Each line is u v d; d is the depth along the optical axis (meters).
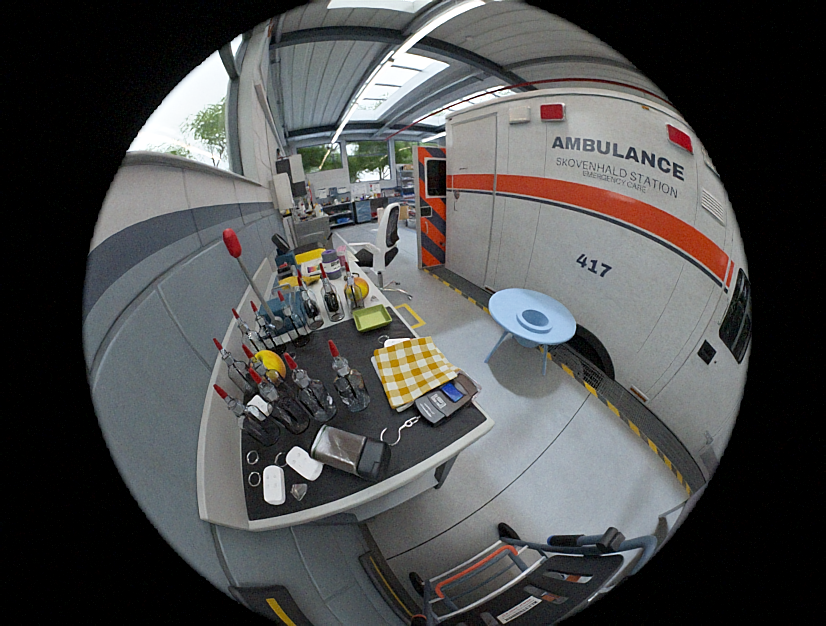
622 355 1.051
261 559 0.101
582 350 1.412
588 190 0.923
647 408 0.847
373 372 0.380
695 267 0.410
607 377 1.181
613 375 1.126
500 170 1.479
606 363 1.175
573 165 0.923
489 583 0.354
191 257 0.257
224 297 0.391
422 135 5.758
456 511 0.685
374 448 0.215
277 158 1.805
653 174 0.457
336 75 1.580
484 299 2.151
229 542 0.081
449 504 0.717
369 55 1.200
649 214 0.611
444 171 7.377
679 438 0.500
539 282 1.614
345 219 6.310
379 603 0.189
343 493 0.204
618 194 0.747
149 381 0.102
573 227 1.151
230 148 0.648
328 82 1.716
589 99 0.499
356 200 6.118
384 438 0.274
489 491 0.746
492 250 1.987
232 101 0.431
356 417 0.303
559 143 0.913
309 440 0.265
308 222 2.245
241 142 0.691
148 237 0.116
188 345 0.214
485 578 0.382
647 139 0.348
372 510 0.516
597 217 0.954
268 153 1.258
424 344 0.420
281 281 0.610
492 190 1.663
